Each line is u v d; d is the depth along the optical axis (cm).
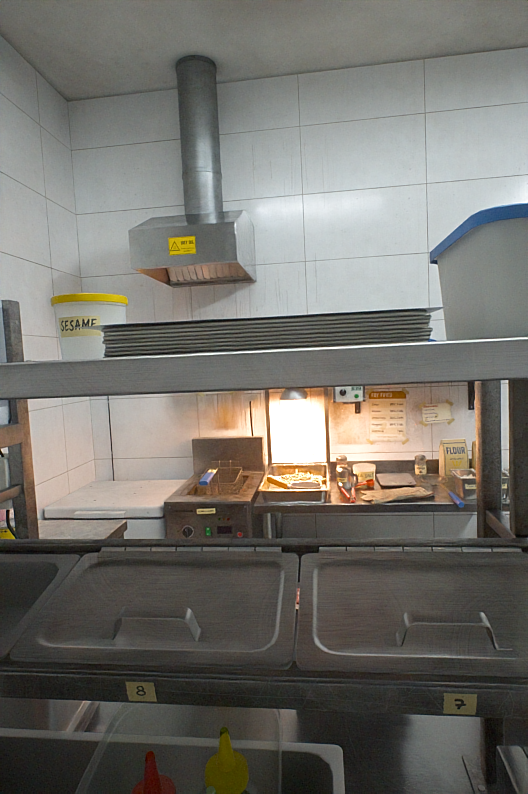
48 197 249.2
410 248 256.6
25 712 78.4
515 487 58.1
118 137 270.3
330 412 268.7
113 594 52.7
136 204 272.2
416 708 39.7
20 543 62.0
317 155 258.4
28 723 78.4
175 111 265.4
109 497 243.1
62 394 34.6
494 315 43.2
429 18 218.0
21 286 223.8
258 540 58.7
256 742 63.2
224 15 209.9
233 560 56.3
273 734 83.7
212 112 241.5
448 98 248.4
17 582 60.3
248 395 272.7
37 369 34.7
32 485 114.2
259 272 267.1
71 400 264.3
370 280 260.4
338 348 32.1
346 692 40.0
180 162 267.3
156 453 282.7
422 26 223.1
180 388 33.5
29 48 225.4
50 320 246.7
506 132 246.5
